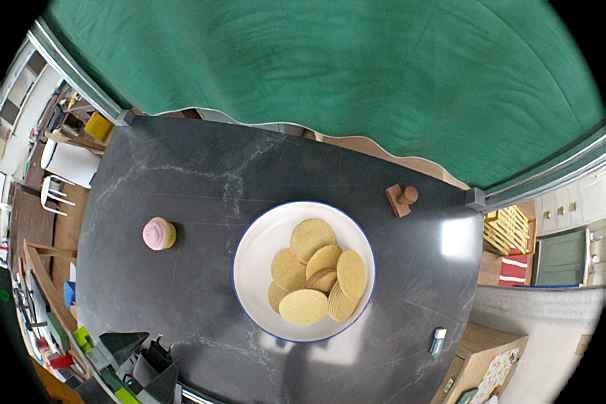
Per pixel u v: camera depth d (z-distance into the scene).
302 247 0.285
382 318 0.308
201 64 0.247
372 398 0.265
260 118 0.369
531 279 1.030
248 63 0.235
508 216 0.882
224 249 0.336
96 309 0.291
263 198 0.356
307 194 0.357
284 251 0.312
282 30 0.183
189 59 0.245
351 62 0.202
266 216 0.309
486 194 0.316
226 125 0.391
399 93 0.239
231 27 0.172
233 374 0.281
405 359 0.285
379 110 0.293
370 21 0.139
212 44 0.194
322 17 0.151
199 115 0.813
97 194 0.360
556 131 0.091
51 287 0.396
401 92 0.235
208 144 0.381
